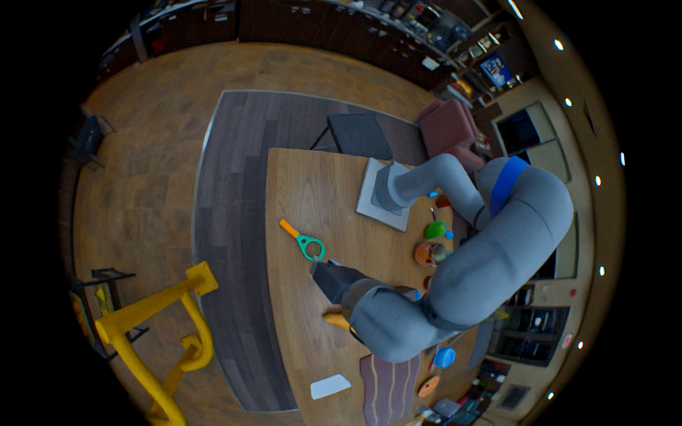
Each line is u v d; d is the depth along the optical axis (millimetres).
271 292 410
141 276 704
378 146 967
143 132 815
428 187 397
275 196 458
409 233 616
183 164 1038
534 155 2021
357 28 1425
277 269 428
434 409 1485
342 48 1793
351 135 915
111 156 565
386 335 138
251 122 1332
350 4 1061
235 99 1289
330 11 1127
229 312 1022
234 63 1309
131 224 725
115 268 526
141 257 742
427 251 540
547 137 1573
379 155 963
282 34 1402
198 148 1109
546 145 1654
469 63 1922
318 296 456
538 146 1868
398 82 2327
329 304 463
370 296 186
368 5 1176
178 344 715
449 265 135
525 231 89
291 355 386
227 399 708
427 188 402
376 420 404
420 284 603
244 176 1256
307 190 496
